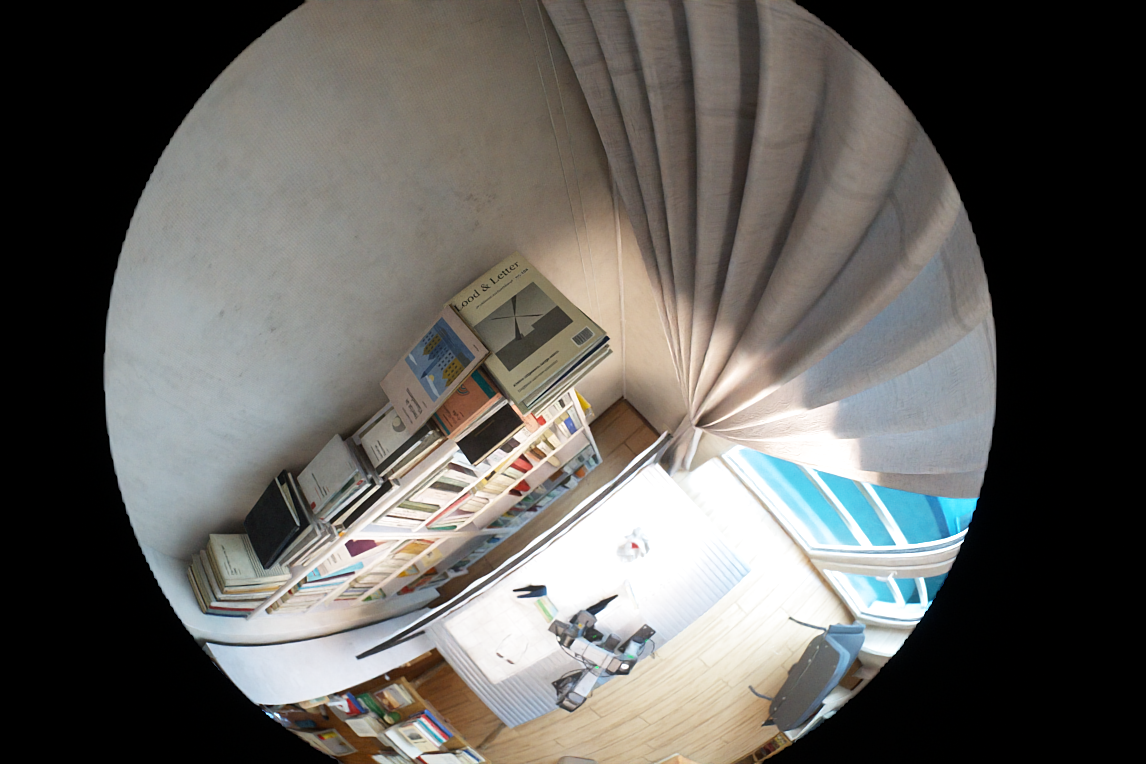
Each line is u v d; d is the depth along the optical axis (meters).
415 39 0.367
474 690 1.437
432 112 0.500
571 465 1.962
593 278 1.230
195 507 0.637
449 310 0.803
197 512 0.651
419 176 0.584
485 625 1.586
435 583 2.165
